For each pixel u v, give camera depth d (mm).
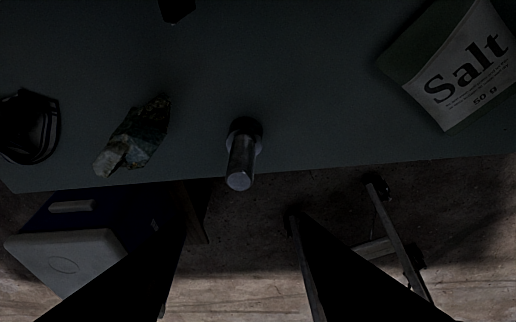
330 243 123
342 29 184
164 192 901
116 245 636
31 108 228
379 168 1202
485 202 1298
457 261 1582
